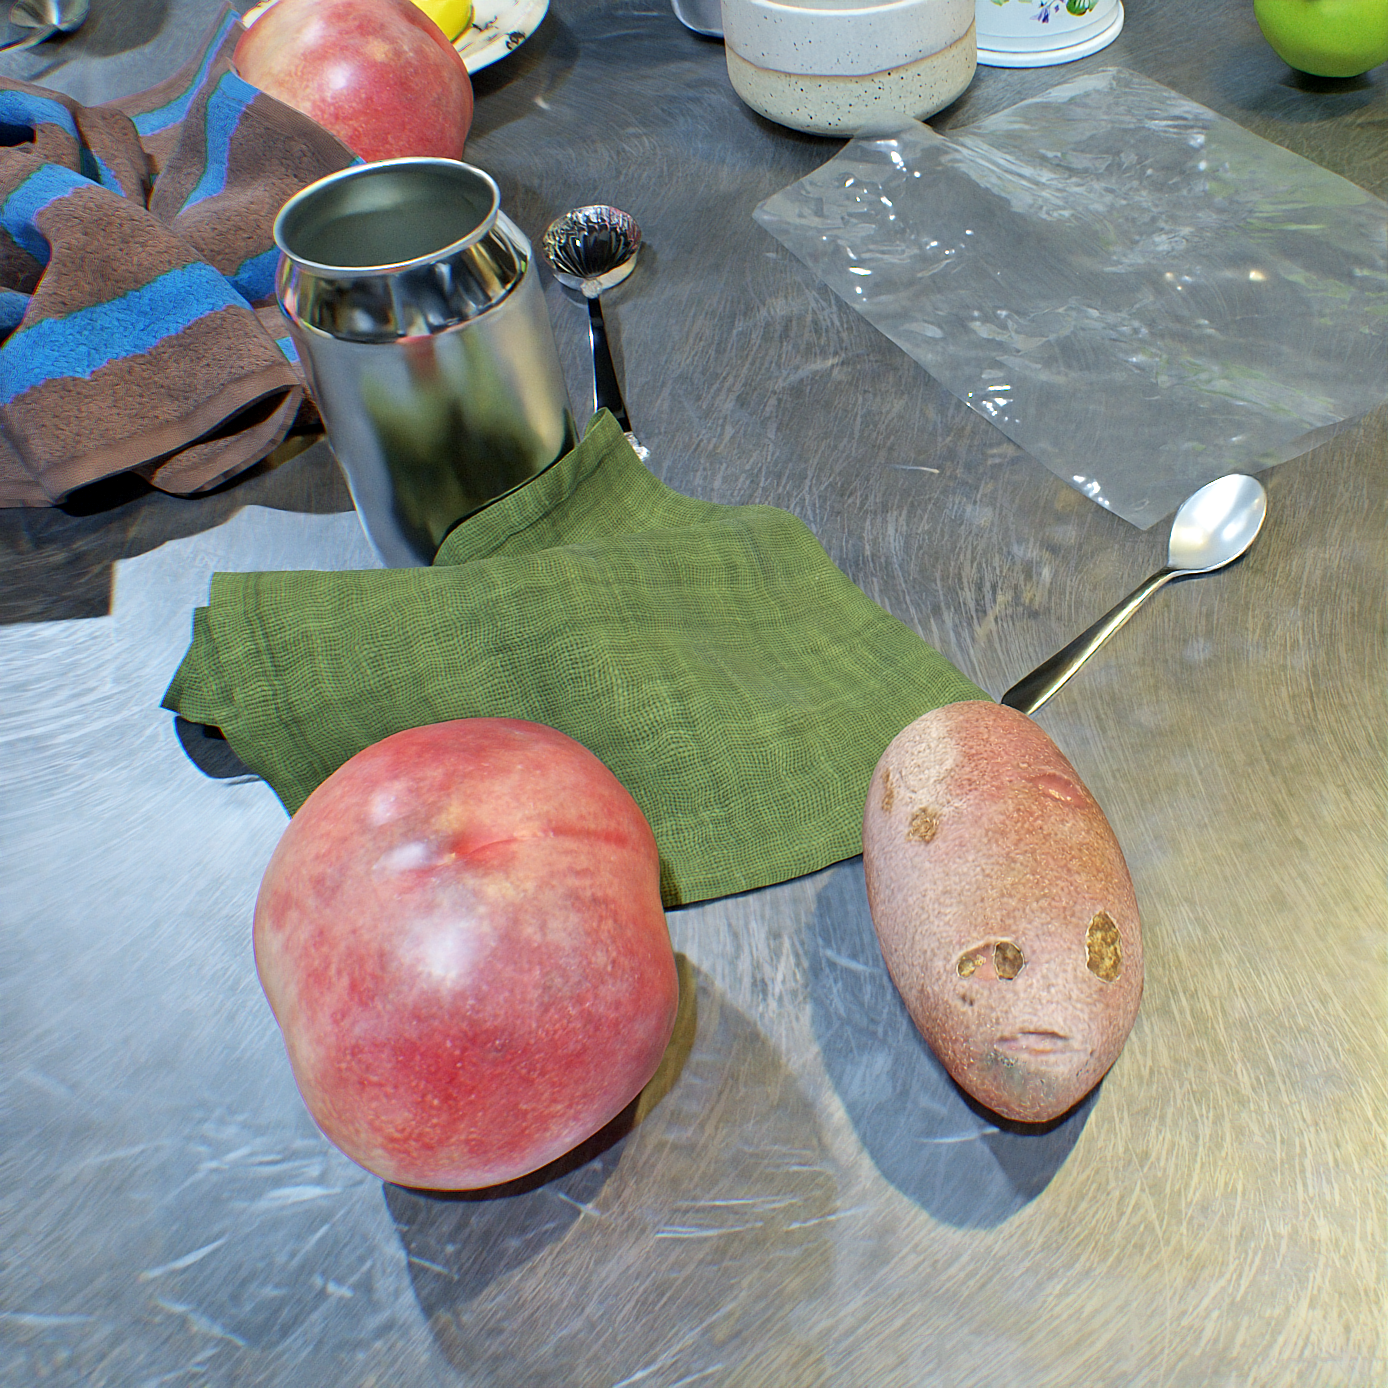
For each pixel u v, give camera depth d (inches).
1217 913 15.57
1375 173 25.40
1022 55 28.01
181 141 23.15
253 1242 13.38
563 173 25.72
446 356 16.44
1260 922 15.49
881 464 20.46
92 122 23.16
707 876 15.86
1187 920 15.52
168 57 28.79
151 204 23.29
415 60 22.92
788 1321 12.87
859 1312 12.91
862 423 21.06
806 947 15.36
